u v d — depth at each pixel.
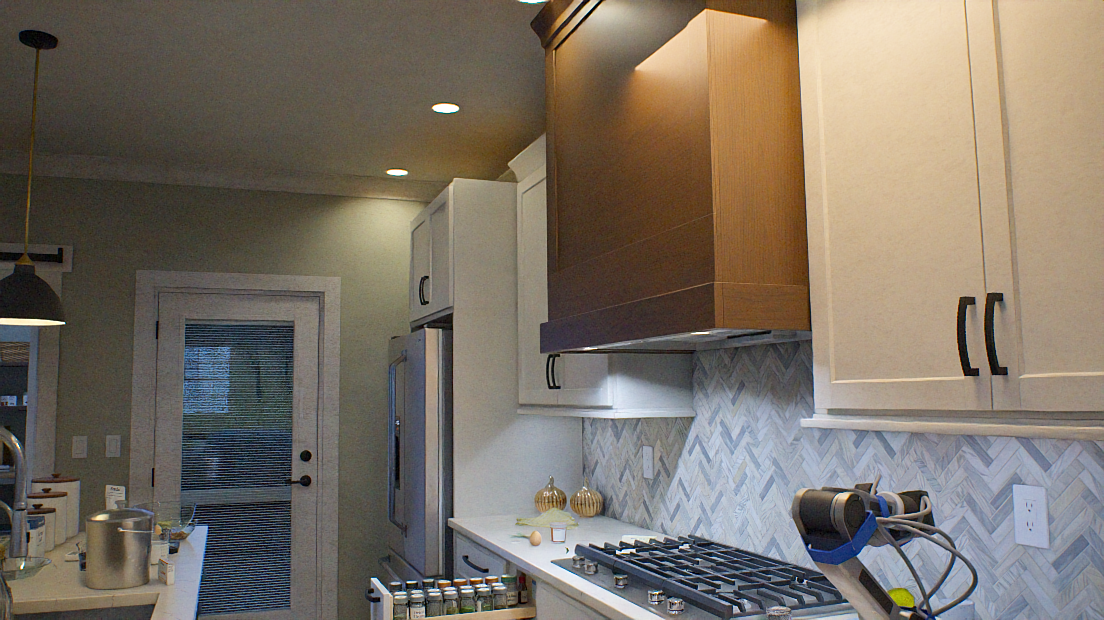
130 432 4.447
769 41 1.994
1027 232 1.407
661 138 2.142
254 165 4.685
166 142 4.233
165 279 4.565
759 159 1.950
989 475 1.829
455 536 3.697
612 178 2.413
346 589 4.769
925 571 1.991
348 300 4.929
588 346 2.476
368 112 3.841
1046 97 1.376
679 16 2.068
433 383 3.773
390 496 4.134
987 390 1.465
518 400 3.861
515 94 3.638
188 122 3.932
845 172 1.839
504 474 3.804
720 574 2.229
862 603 1.299
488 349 3.833
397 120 3.959
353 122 3.978
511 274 3.907
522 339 3.814
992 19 1.469
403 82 3.479
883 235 1.726
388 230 5.053
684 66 2.040
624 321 2.254
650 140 2.199
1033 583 1.717
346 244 4.955
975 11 1.504
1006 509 1.785
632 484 3.452
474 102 3.730
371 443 4.898
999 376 1.443
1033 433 1.374
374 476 4.886
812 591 2.024
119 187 4.540
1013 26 1.438
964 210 1.522
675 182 2.070
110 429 4.413
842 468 2.277
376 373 4.947
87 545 2.356
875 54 1.757
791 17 2.025
